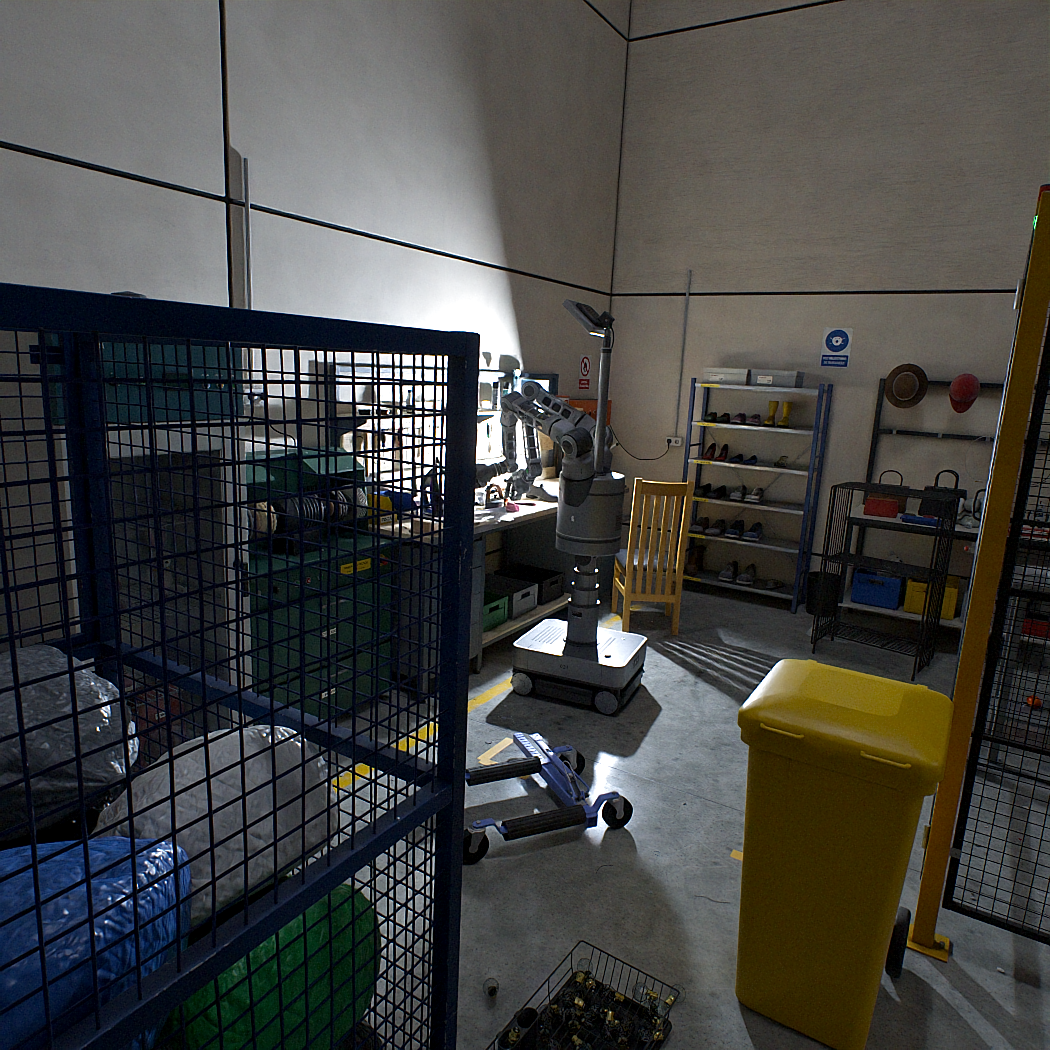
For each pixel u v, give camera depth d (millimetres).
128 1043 965
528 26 4996
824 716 1913
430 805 1348
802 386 5866
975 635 2196
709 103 5915
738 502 5918
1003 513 2114
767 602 6072
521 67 4996
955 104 5085
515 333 5400
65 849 793
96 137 2819
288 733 1518
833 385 5747
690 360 6300
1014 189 4986
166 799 889
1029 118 4889
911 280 5373
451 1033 1532
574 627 4112
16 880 988
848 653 5009
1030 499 5195
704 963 2301
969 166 5095
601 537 3909
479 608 4283
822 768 1908
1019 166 4954
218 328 847
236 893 1323
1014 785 3429
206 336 836
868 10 5266
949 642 5323
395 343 1095
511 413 4029
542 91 5243
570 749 3272
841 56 5394
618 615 5566
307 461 3633
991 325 5164
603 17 5812
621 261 6487
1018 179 4967
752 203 5858
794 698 1995
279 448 3758
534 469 4281
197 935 1314
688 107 6003
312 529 1022
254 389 3523
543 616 4970
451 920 1466
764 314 5934
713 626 5422
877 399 5563
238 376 2821
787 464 6013
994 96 4968
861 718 1898
